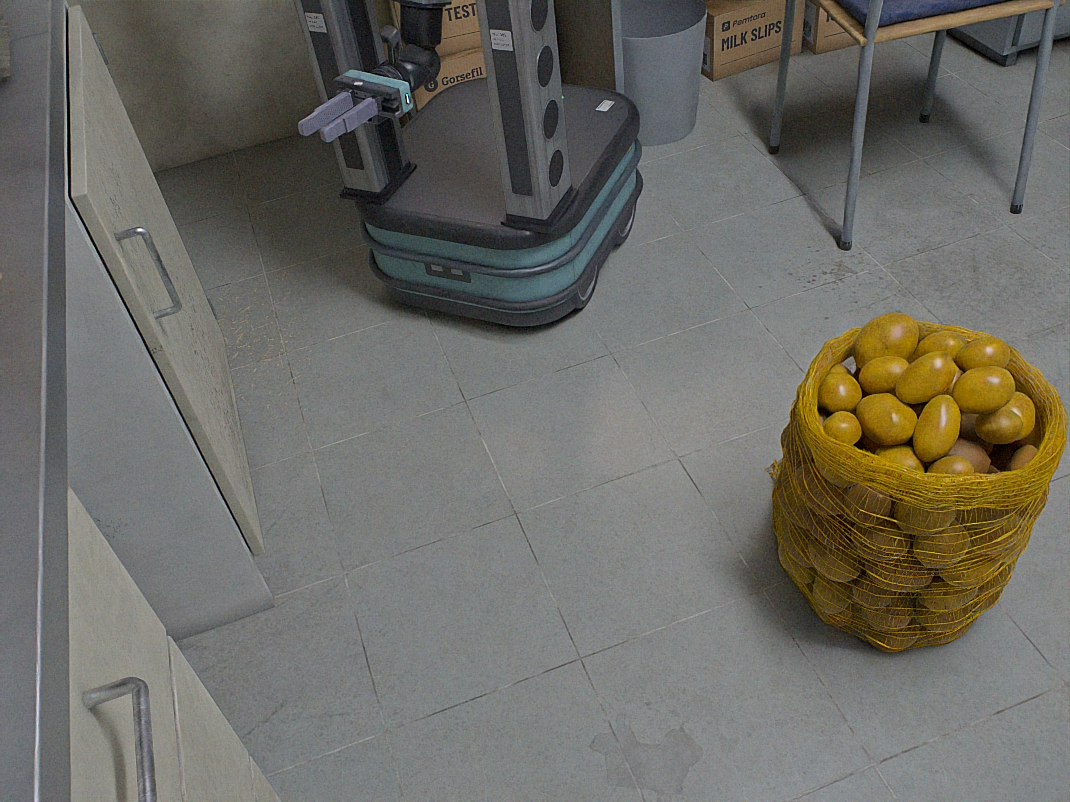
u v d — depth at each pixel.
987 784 1.279
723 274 2.074
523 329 2.019
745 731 1.365
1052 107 2.389
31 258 0.747
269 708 1.470
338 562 1.648
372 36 1.767
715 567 1.560
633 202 2.119
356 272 2.220
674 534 1.614
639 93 2.350
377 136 1.853
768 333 1.931
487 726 1.412
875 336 1.276
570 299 1.967
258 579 1.542
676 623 1.497
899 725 1.347
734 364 1.880
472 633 1.523
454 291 1.961
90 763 0.569
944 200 2.173
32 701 0.472
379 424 1.869
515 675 1.464
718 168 2.359
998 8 1.830
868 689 1.389
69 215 1.069
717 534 1.605
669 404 1.824
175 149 2.617
